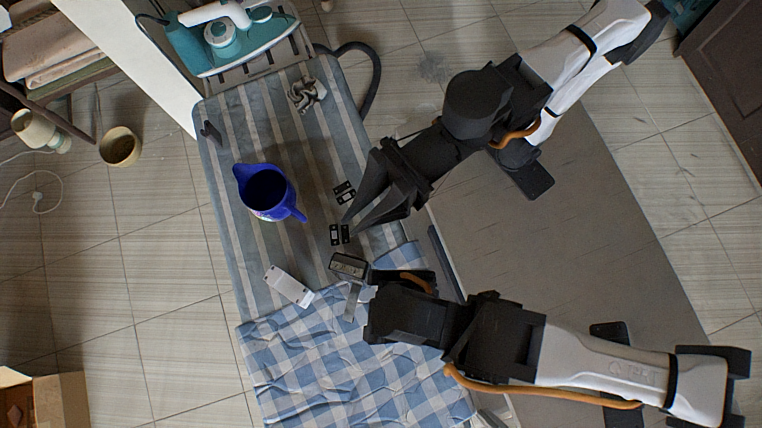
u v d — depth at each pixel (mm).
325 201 932
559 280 849
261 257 915
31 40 1561
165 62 1404
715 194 1690
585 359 397
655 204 1711
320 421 813
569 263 855
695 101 1807
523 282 856
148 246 1920
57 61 1562
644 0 1971
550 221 882
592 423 771
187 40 947
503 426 1178
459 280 883
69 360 1820
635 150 1781
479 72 447
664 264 831
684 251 1647
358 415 809
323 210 927
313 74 1021
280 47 1068
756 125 1547
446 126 482
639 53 602
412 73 2000
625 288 829
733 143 1737
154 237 1929
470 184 923
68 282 1920
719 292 1588
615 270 840
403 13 2096
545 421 783
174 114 1678
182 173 1999
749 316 1548
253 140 992
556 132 932
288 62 1053
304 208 934
